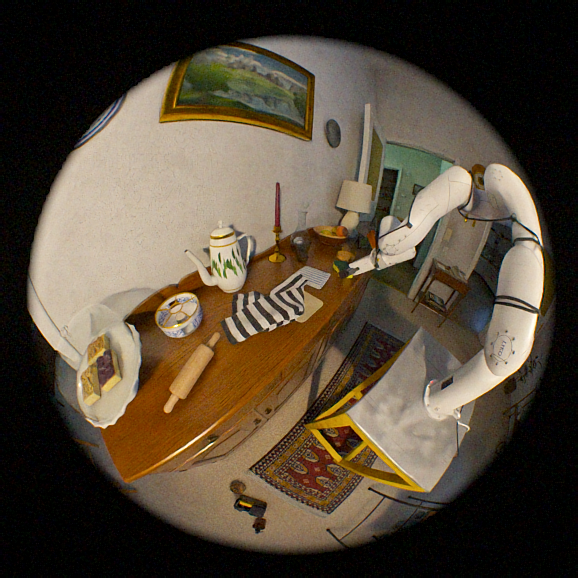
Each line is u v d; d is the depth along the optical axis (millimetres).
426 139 678
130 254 293
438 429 168
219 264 435
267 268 655
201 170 341
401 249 330
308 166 676
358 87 391
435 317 1609
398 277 2351
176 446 149
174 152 237
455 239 1118
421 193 235
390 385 294
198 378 284
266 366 328
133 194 218
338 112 528
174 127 174
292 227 848
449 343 1254
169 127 163
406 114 580
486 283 2819
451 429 149
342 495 353
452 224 1067
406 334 1412
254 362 334
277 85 215
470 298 2040
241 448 642
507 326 64
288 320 396
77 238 112
